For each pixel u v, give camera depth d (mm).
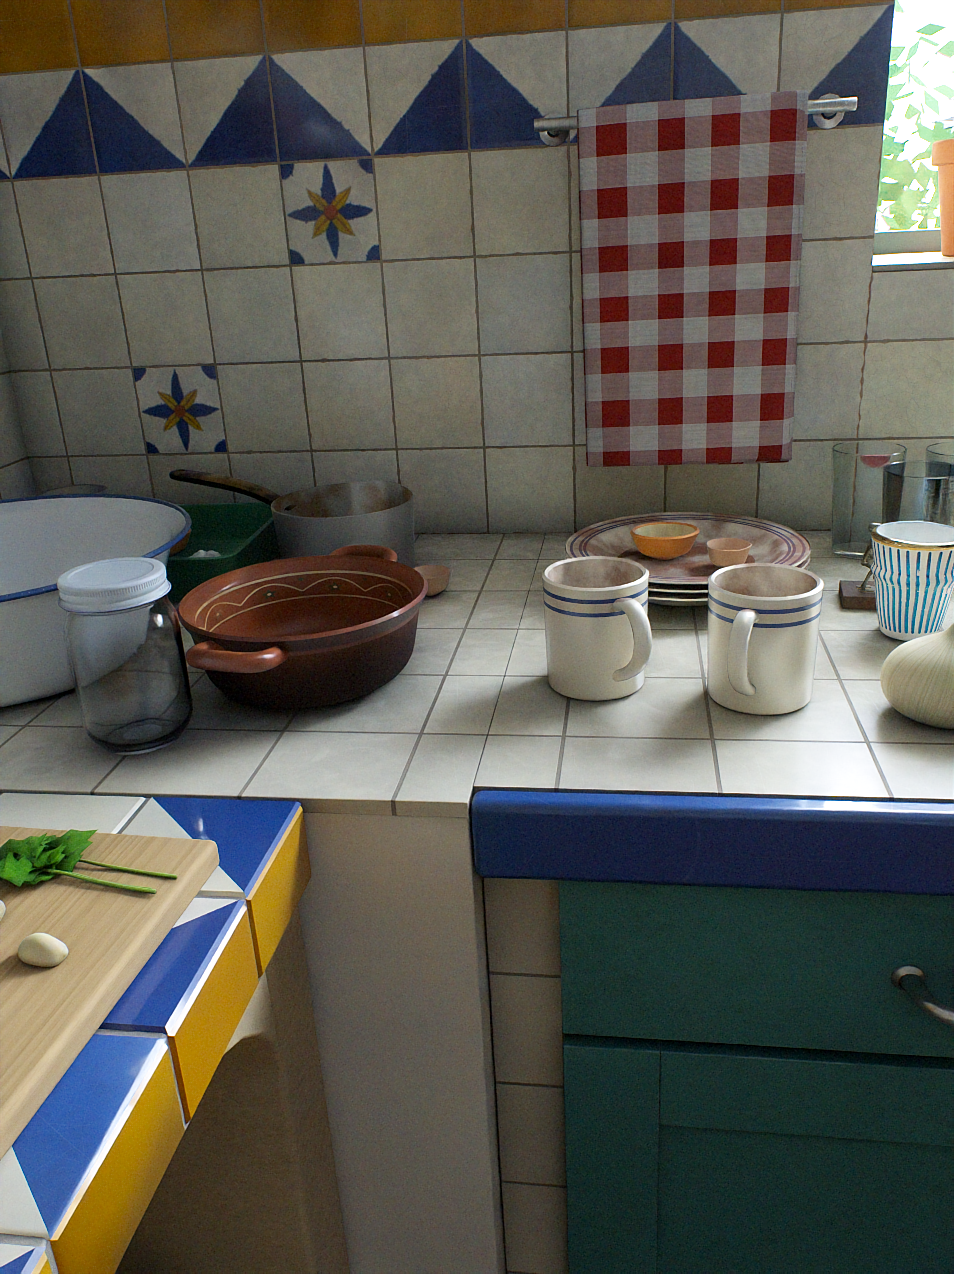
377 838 678
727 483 1171
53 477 1282
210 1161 710
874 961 675
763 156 976
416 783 682
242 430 1226
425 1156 782
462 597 1023
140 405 1231
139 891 549
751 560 1012
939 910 654
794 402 1127
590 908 690
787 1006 698
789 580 775
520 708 780
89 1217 409
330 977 728
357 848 683
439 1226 809
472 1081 747
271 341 1181
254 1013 618
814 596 720
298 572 908
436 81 1057
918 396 1107
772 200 989
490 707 784
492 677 837
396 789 675
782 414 1061
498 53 1039
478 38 1037
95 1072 457
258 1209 722
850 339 1095
